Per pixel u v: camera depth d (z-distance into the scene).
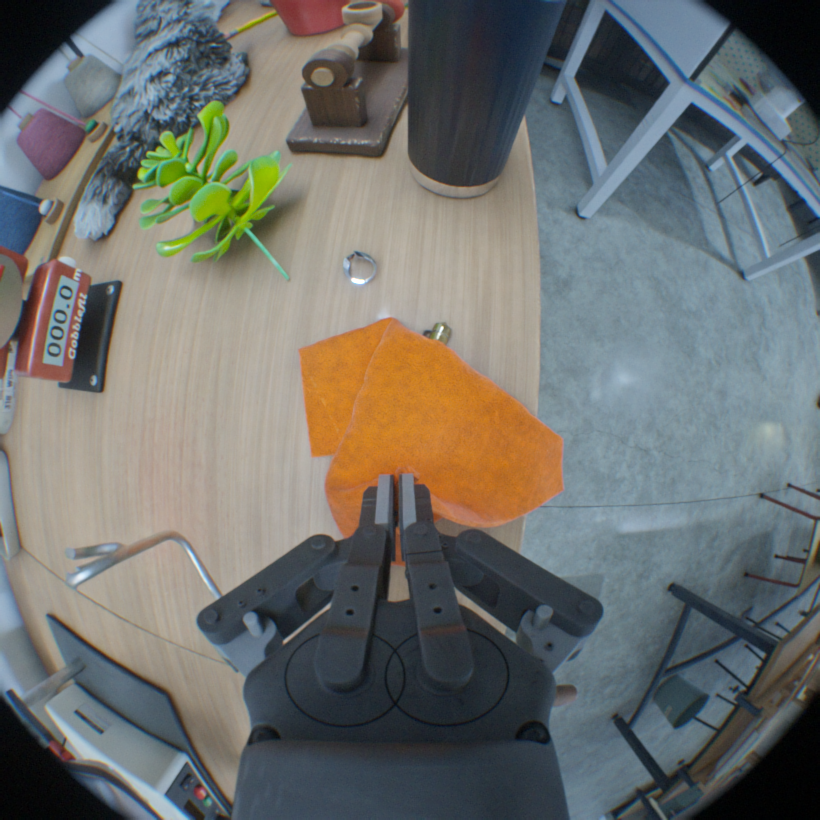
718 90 0.312
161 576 0.217
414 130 0.175
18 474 0.219
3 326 0.107
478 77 0.112
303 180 0.231
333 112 0.195
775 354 1.103
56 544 0.216
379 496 0.147
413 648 0.080
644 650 1.041
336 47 0.147
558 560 1.064
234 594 0.093
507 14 0.068
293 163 0.232
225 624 0.082
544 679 0.066
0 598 0.171
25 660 0.160
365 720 0.059
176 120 0.203
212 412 0.223
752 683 0.374
